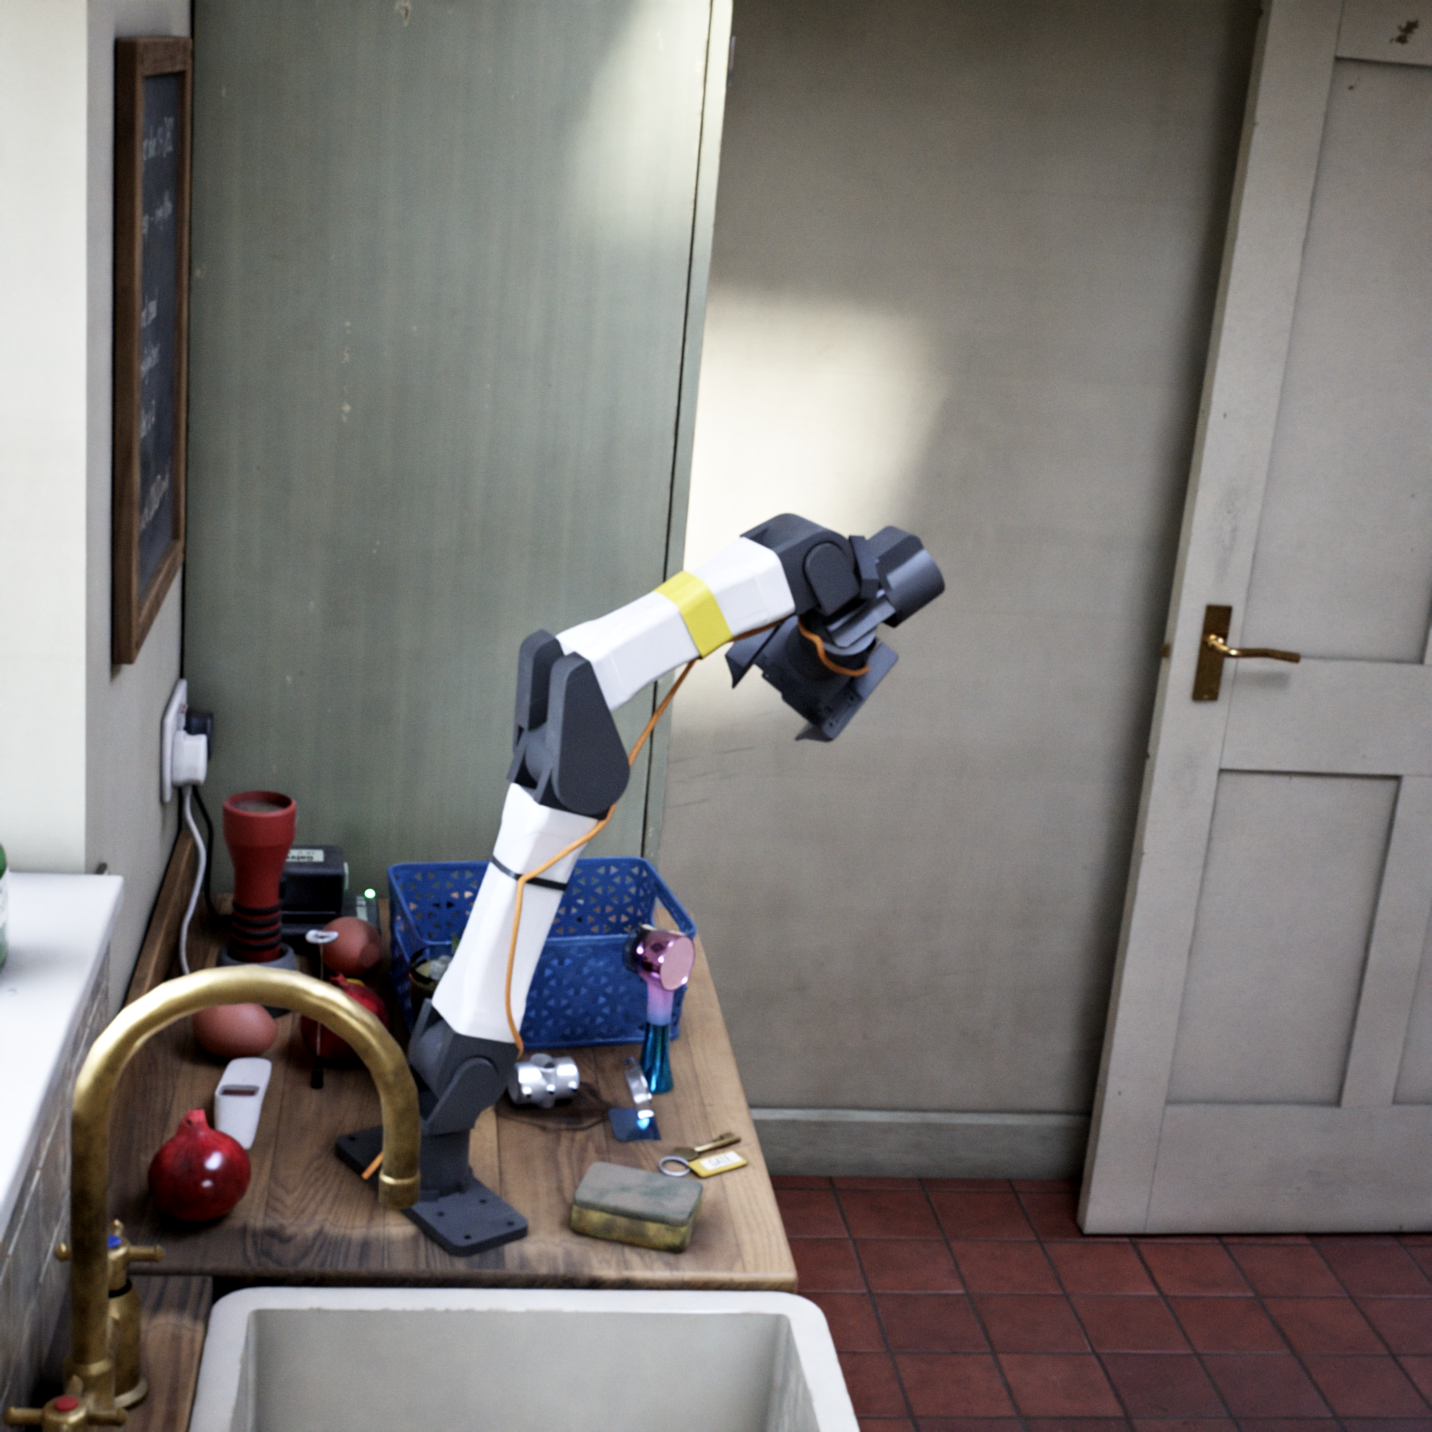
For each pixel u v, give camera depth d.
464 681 2.296
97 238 1.552
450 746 2.316
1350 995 3.509
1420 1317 3.410
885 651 1.898
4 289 1.503
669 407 2.235
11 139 1.475
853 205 3.213
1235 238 3.089
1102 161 3.238
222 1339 1.564
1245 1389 3.178
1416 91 3.077
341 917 2.194
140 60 1.595
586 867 2.199
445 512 2.240
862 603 1.759
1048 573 3.421
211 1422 1.471
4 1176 1.207
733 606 1.705
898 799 3.506
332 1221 1.708
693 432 2.248
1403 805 3.404
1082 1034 3.675
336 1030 1.311
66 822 1.623
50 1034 1.376
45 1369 1.495
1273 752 3.341
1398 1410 3.161
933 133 3.196
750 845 3.499
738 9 3.110
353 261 2.153
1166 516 3.417
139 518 1.714
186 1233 1.673
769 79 3.144
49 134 1.477
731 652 1.877
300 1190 1.748
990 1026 3.649
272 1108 1.875
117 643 1.718
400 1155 1.338
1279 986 3.484
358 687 2.284
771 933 3.549
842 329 3.266
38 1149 1.431
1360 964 3.495
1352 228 3.123
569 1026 2.032
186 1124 1.677
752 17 3.116
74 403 1.532
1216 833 3.383
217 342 2.161
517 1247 1.694
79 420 1.536
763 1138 3.643
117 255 1.631
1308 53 3.023
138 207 1.624
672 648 1.692
